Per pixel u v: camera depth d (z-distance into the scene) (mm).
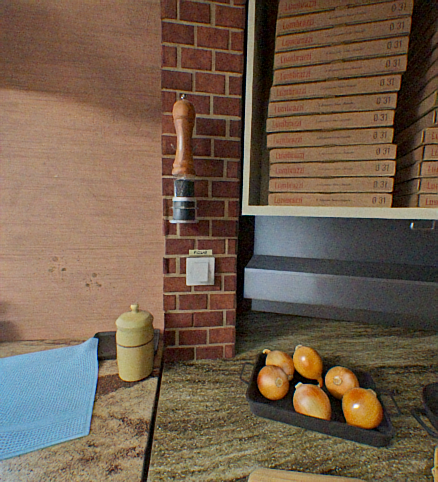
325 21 658
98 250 895
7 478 434
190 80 687
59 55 798
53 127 822
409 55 804
